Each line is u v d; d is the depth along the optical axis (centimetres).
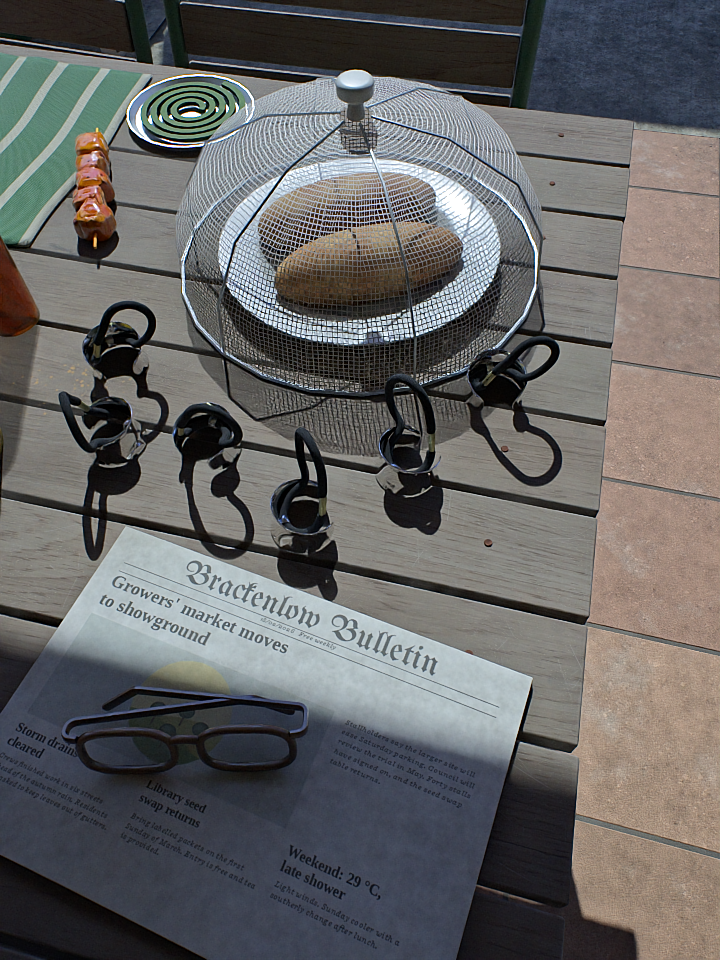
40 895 39.9
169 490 53.8
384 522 51.9
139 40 100.9
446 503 52.7
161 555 50.2
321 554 50.7
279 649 46.3
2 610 50.0
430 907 38.6
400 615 48.1
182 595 48.5
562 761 43.0
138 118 79.7
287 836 40.5
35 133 78.3
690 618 125.6
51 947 38.7
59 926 39.1
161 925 38.4
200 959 38.1
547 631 47.3
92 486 54.1
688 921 102.0
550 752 43.3
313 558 50.7
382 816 40.9
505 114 79.1
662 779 111.8
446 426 56.4
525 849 40.5
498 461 54.5
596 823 108.8
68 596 49.4
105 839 40.7
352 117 55.3
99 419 56.6
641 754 113.8
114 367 60.5
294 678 45.3
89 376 60.0
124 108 80.5
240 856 40.0
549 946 38.1
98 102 81.3
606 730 115.9
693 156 196.0
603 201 70.8
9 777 42.6
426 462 51.9
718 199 186.2
